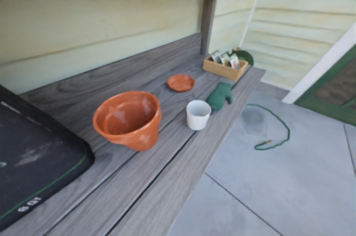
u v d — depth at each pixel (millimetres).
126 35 439
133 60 466
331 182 1018
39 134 187
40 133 189
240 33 1491
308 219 849
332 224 832
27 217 234
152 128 245
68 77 346
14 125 160
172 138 363
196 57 813
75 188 269
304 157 1170
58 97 339
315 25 1172
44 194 238
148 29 496
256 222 834
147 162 312
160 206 248
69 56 351
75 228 224
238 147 1236
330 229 814
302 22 1213
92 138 360
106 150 333
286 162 1133
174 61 666
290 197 939
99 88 416
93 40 371
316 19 1149
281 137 1329
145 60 510
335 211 882
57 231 221
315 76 1386
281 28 1336
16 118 162
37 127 186
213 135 373
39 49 296
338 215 867
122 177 286
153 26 508
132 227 226
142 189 269
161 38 577
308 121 1501
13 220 219
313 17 1154
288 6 1209
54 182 239
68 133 265
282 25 1319
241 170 1076
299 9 1175
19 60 286
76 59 366
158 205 250
